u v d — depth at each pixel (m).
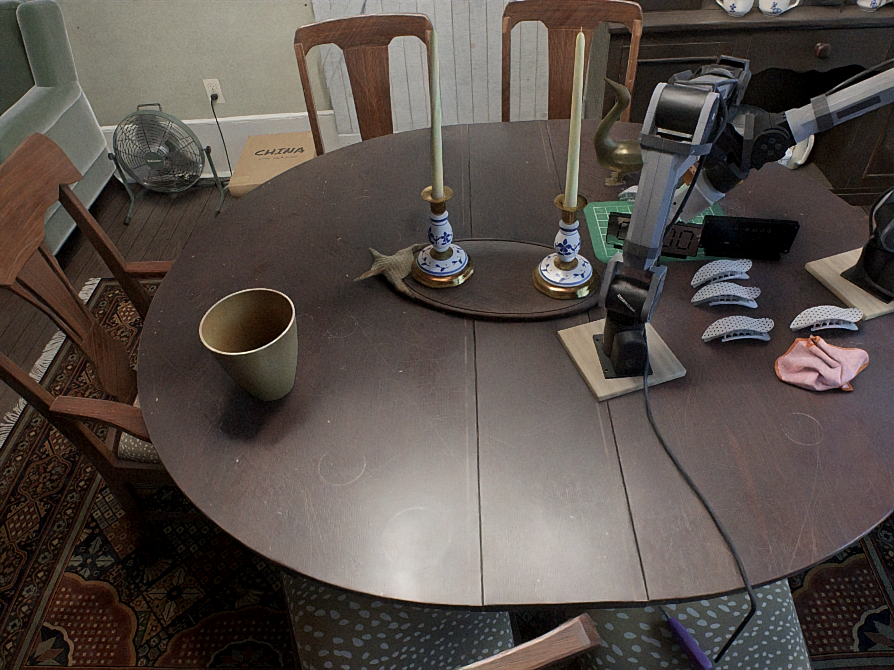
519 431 0.995
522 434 0.991
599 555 0.843
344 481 0.949
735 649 0.991
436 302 1.200
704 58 2.200
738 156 1.060
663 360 1.062
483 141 1.655
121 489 1.449
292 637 1.093
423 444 0.988
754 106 2.614
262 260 1.350
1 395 2.158
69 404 1.224
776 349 1.081
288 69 2.770
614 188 1.462
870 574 1.533
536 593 0.812
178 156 2.749
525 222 1.388
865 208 2.612
